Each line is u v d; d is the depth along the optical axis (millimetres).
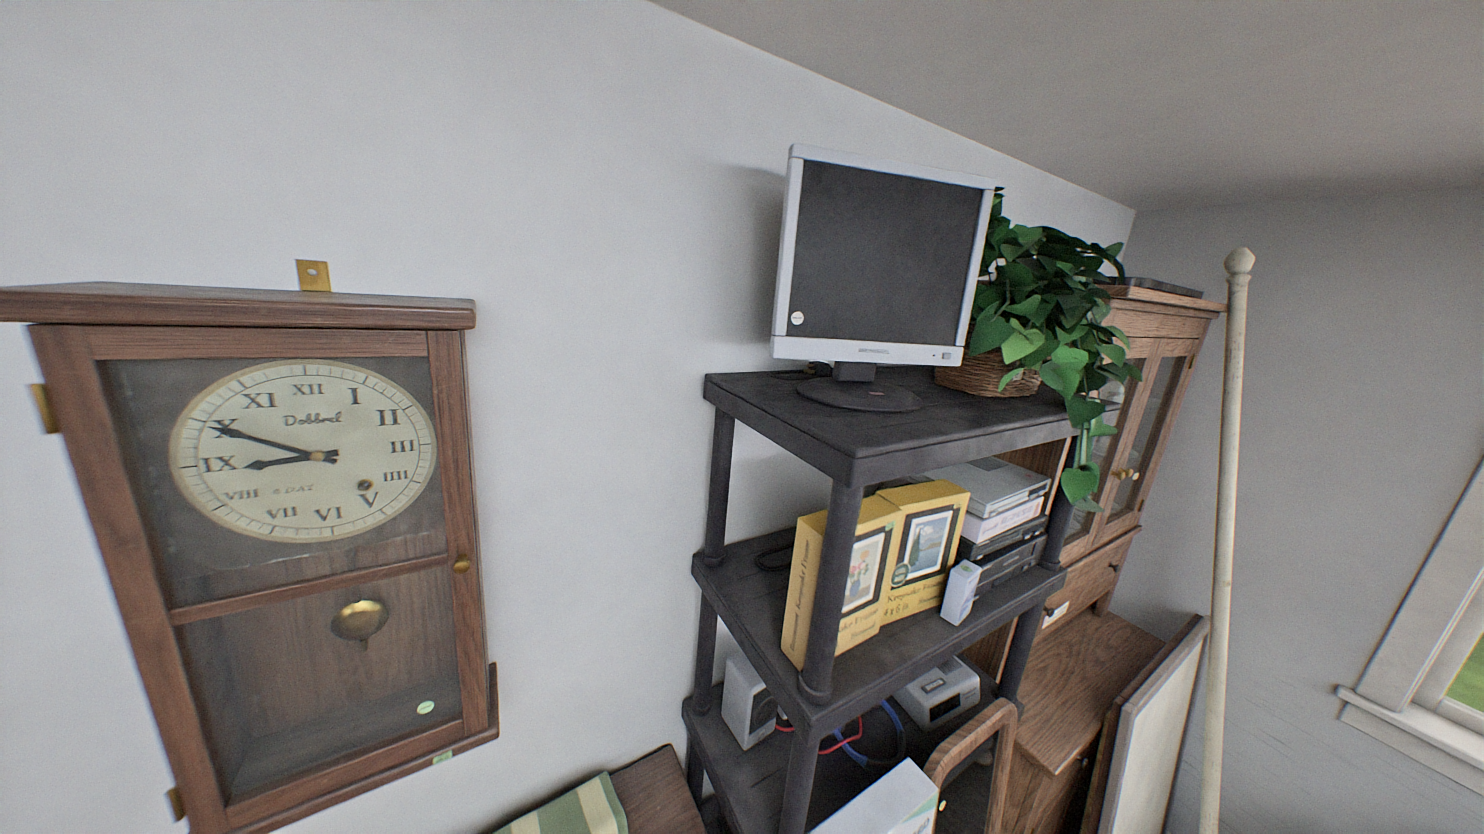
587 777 922
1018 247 689
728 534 950
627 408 753
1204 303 1101
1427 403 1097
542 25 557
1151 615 1585
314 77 469
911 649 698
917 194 635
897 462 517
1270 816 1362
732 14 624
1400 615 1138
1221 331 1397
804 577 615
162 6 408
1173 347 1187
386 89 499
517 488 692
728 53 686
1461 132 780
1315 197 1227
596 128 618
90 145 408
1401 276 1119
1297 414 1275
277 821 518
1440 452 1085
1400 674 1143
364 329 448
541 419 683
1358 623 1203
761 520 991
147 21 406
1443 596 1085
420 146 527
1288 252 1273
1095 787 1159
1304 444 1266
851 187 610
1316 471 1251
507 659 758
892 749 918
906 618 764
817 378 753
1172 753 1418
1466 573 1058
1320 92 691
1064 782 1189
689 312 766
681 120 675
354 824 696
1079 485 760
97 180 415
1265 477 1334
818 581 566
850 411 624
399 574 525
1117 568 1393
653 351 750
